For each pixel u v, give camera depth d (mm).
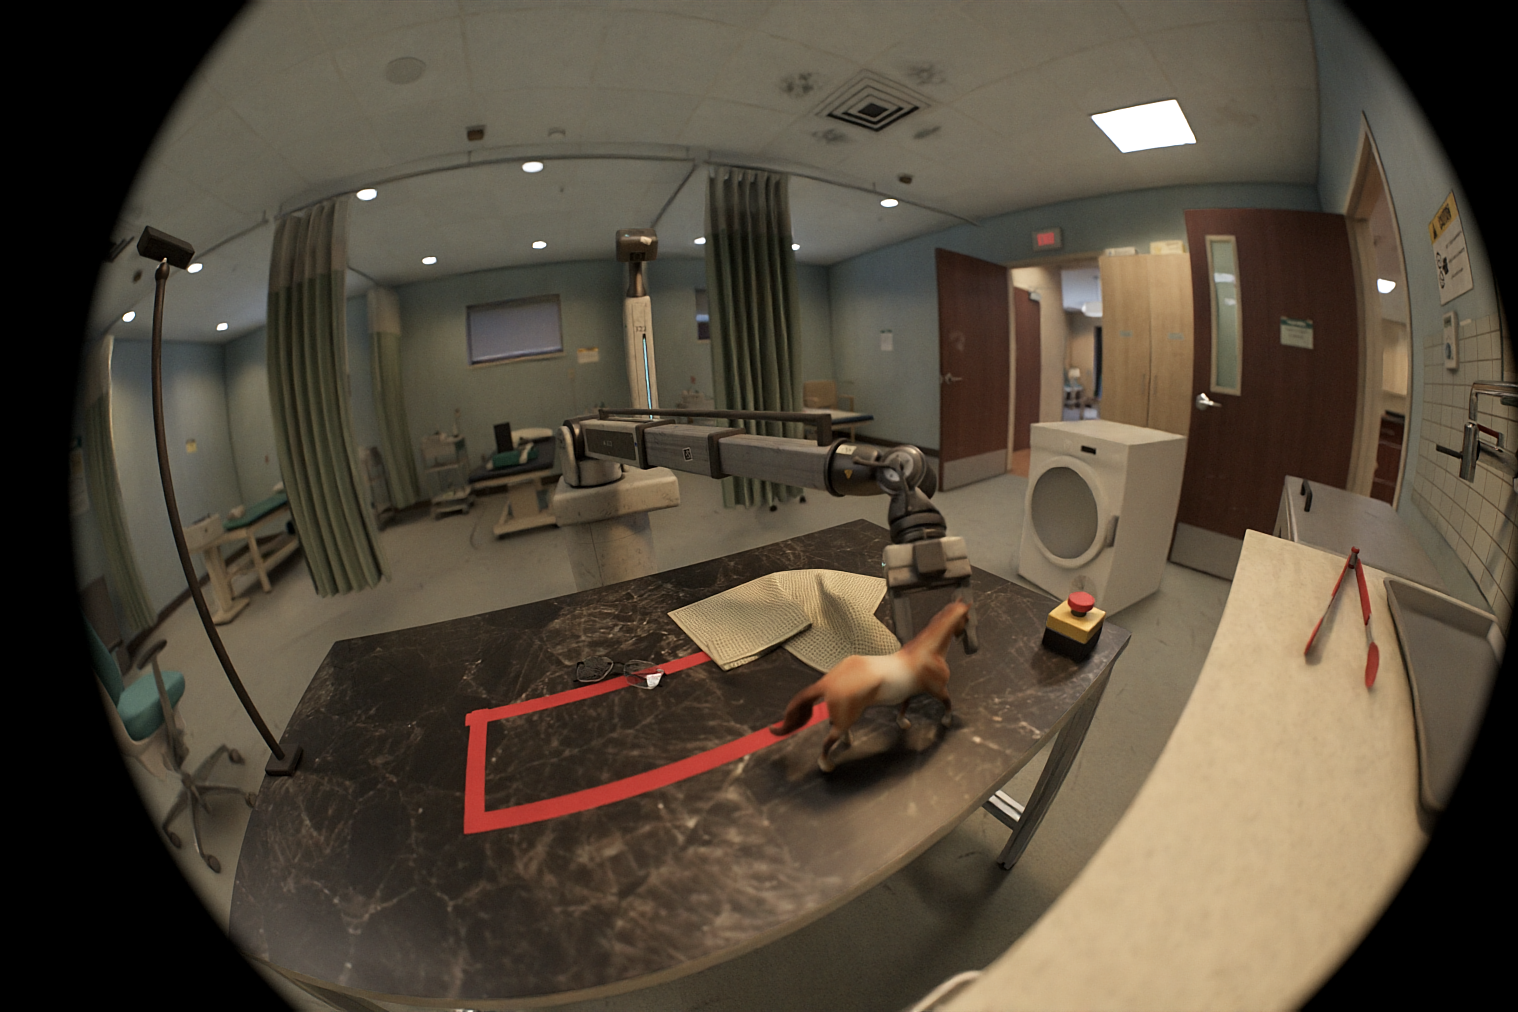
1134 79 1087
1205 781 143
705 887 259
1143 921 84
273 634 1305
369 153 1126
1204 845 105
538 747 398
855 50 1368
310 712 320
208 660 762
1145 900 95
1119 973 64
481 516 3670
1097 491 1573
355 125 855
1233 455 1609
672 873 270
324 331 1375
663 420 894
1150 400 2424
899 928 619
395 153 1264
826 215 3884
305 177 921
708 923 224
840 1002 448
